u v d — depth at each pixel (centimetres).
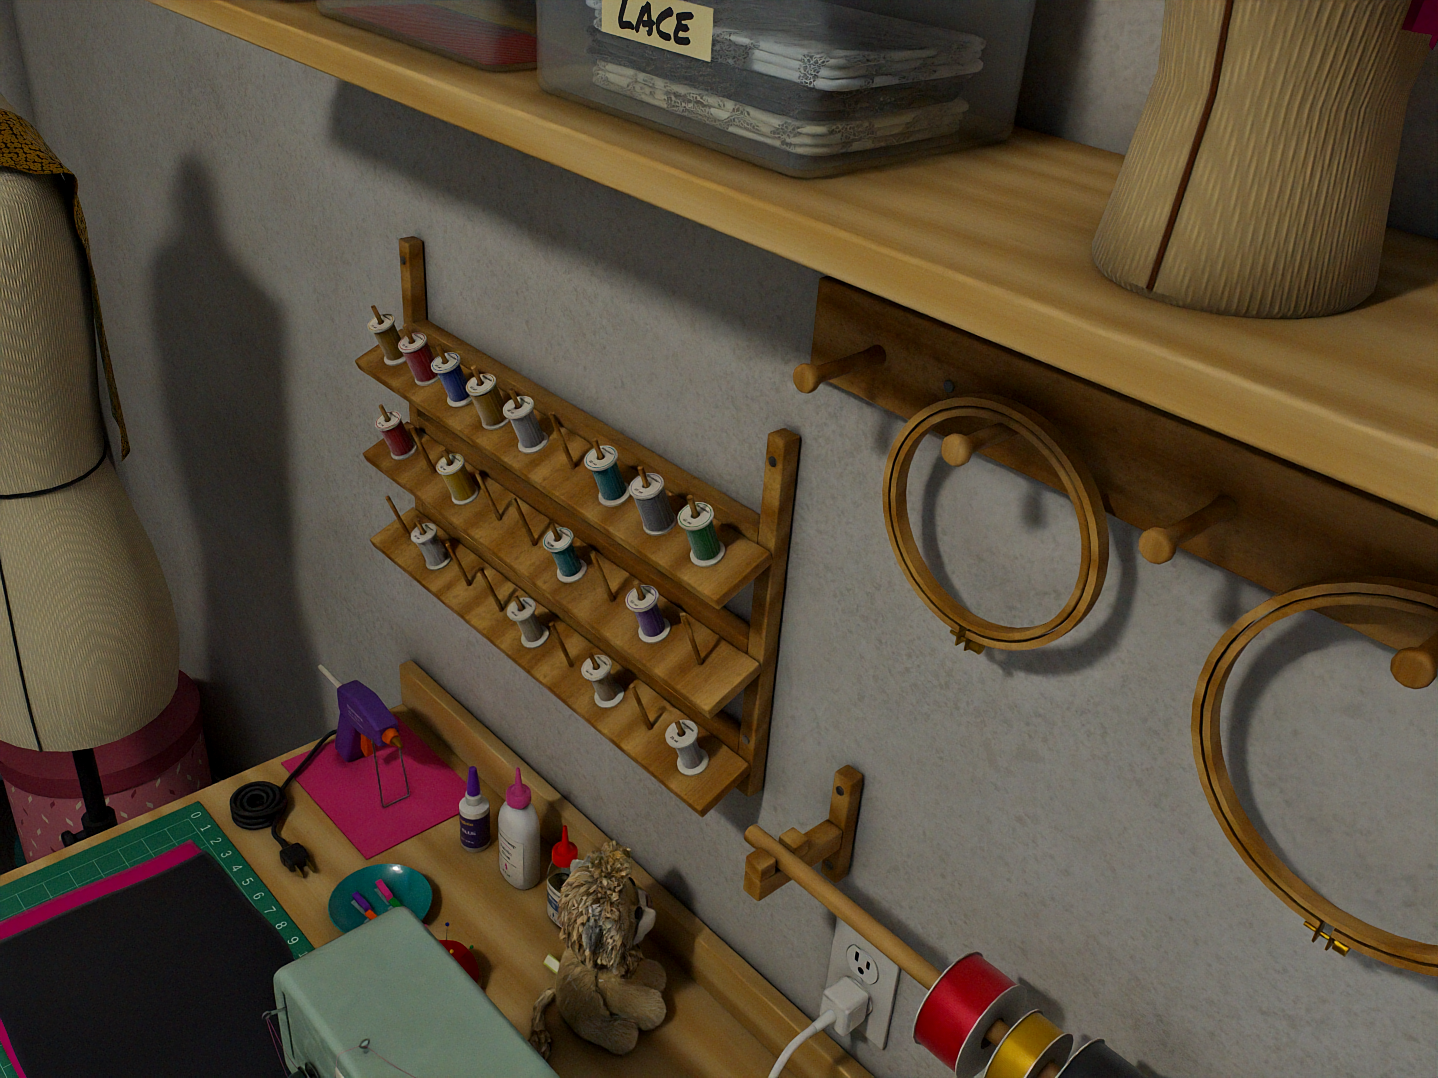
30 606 138.4
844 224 55.8
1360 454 41.4
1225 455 69.1
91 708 144.9
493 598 127.9
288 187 147.8
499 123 71.2
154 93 168.8
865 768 102.5
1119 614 79.8
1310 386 43.4
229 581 206.5
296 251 151.3
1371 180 47.9
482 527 123.8
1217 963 82.3
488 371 123.2
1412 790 69.1
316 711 194.5
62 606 139.4
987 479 84.3
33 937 127.7
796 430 96.6
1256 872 72.5
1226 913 80.6
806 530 99.1
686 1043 122.5
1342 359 45.8
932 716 95.0
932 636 92.5
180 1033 119.4
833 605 99.4
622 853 117.6
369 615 168.1
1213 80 46.4
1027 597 84.8
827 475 95.5
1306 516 66.7
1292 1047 79.9
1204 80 46.9
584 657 122.7
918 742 96.9
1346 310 50.3
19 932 128.2
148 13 162.4
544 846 143.4
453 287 127.3
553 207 110.9
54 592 138.7
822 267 56.4
